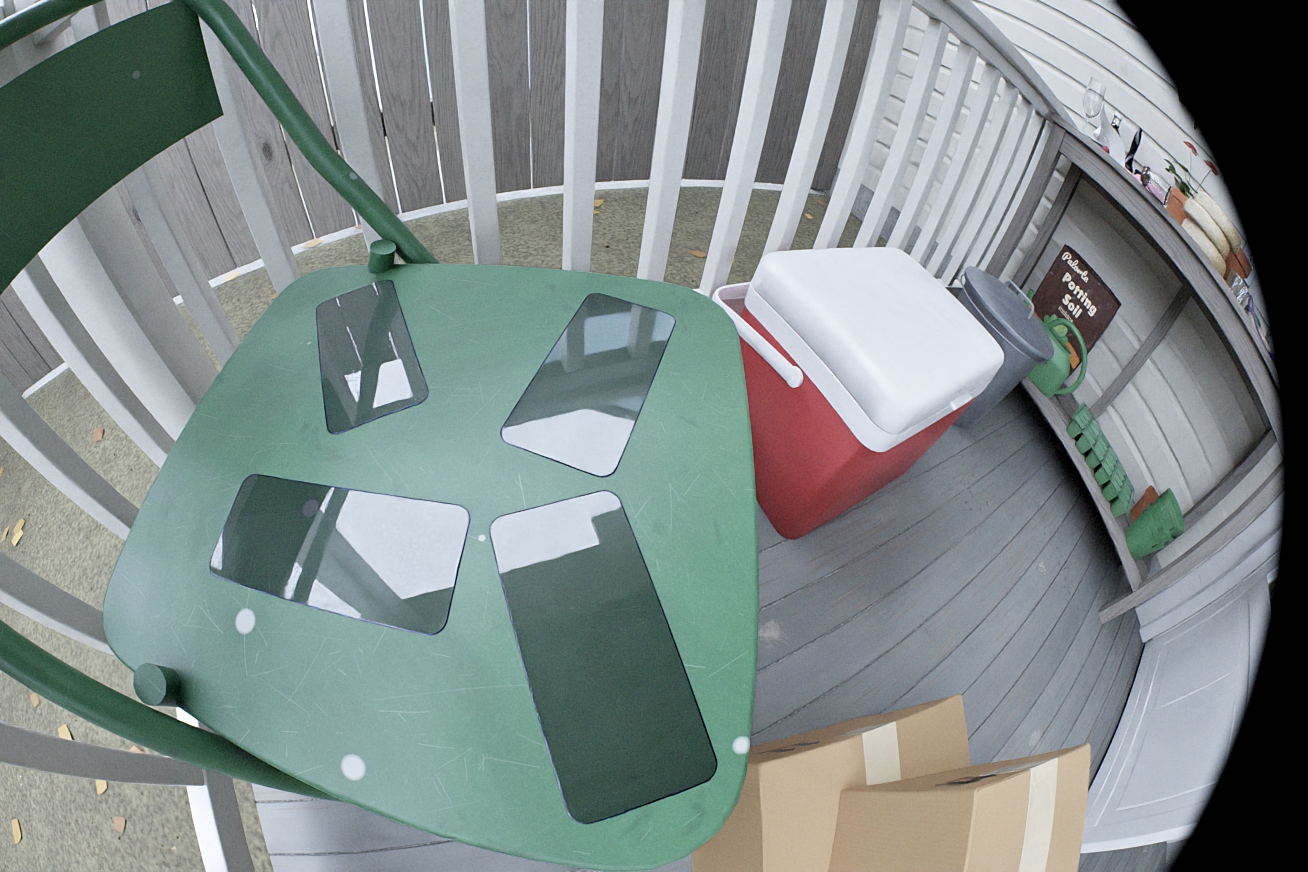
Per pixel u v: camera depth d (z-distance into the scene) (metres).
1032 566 0.631
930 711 0.325
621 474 0.231
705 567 0.204
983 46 0.261
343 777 0.151
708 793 0.149
